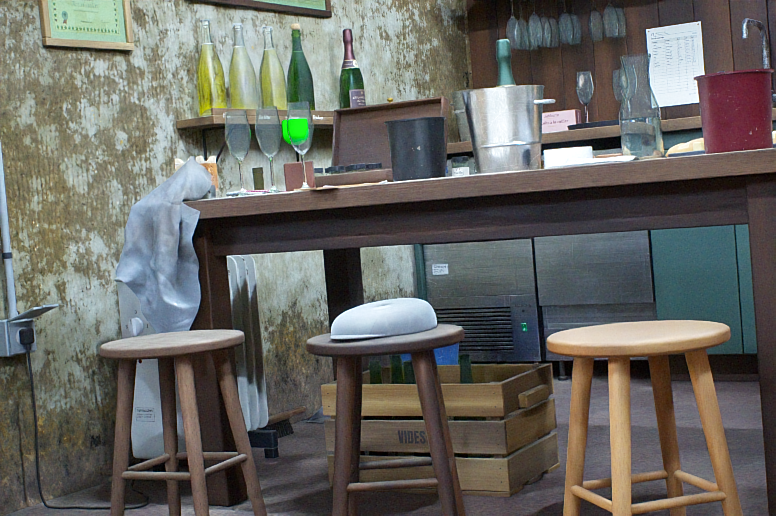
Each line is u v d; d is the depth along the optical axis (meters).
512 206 2.783
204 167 3.273
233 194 3.465
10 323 3.361
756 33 4.908
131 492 3.516
